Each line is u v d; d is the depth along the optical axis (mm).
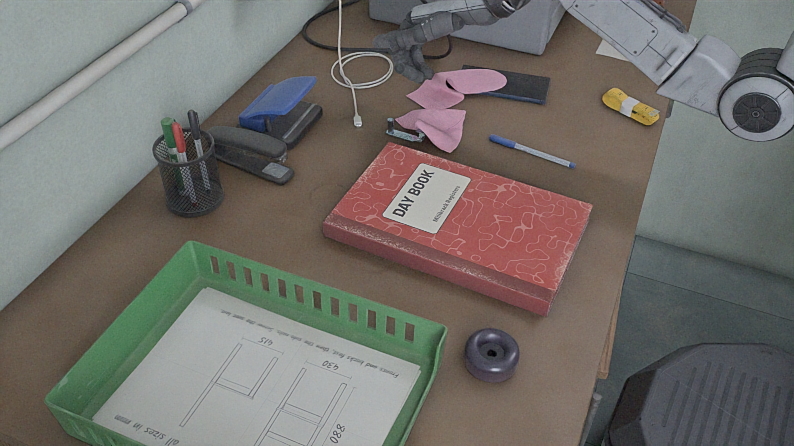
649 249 2060
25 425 779
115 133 1000
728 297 1932
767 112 914
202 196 1004
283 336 864
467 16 1043
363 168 1107
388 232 968
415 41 1069
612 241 998
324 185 1076
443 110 1197
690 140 1845
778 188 1832
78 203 971
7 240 874
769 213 1887
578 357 855
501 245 953
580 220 990
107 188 1017
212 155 988
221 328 872
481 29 1366
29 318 886
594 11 980
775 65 913
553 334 879
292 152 1133
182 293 910
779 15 1572
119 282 931
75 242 982
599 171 1109
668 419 1363
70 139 924
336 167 1108
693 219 1992
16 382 819
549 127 1191
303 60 1334
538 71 1318
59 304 903
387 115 1210
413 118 1195
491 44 1379
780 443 1329
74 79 885
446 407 803
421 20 1072
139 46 966
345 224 978
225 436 767
